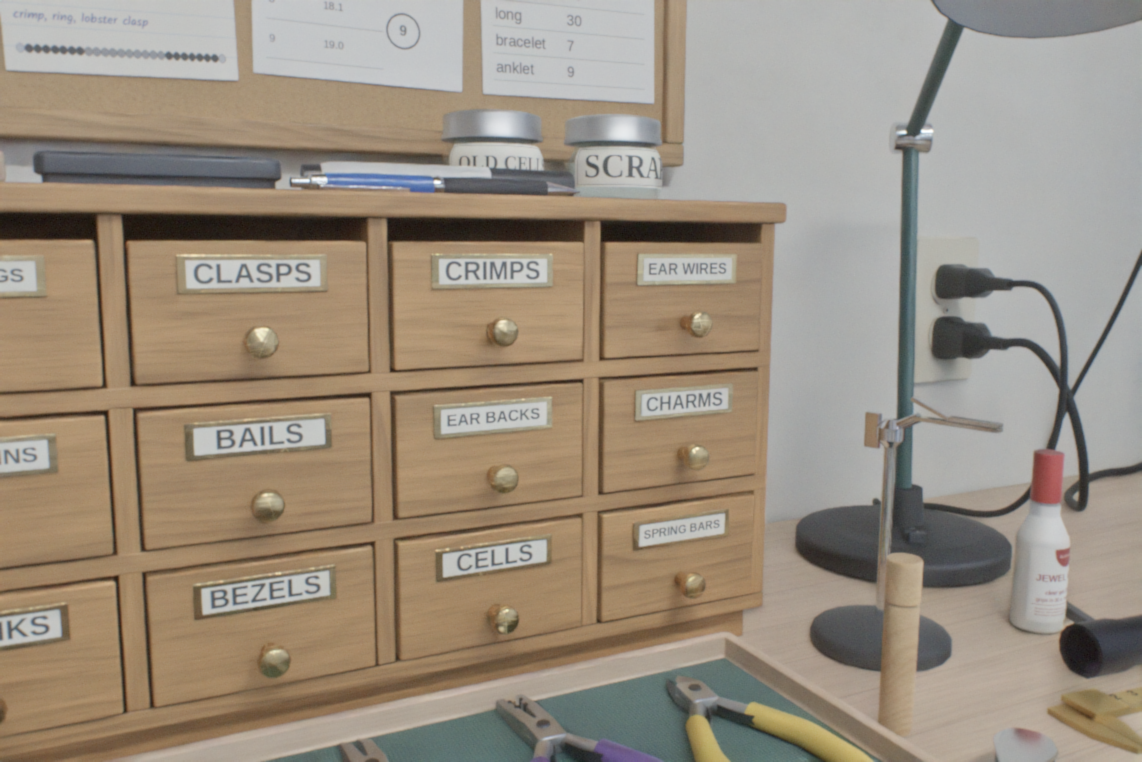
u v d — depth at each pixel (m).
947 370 0.779
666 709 0.421
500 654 0.440
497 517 0.430
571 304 0.431
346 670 0.406
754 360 0.483
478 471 0.421
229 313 0.367
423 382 0.407
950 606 0.556
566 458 0.440
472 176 0.474
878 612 0.499
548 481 0.437
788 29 0.676
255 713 0.401
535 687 0.429
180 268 0.356
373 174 0.426
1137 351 0.895
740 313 0.473
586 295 0.437
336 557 0.398
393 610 0.414
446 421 0.410
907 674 0.405
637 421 0.454
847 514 0.667
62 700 0.358
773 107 0.679
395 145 0.547
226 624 0.381
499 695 0.422
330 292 0.383
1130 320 0.885
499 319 0.403
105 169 0.396
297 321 0.379
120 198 0.344
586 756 0.374
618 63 0.608
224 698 0.386
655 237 0.564
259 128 0.514
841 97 0.704
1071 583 0.594
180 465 0.366
